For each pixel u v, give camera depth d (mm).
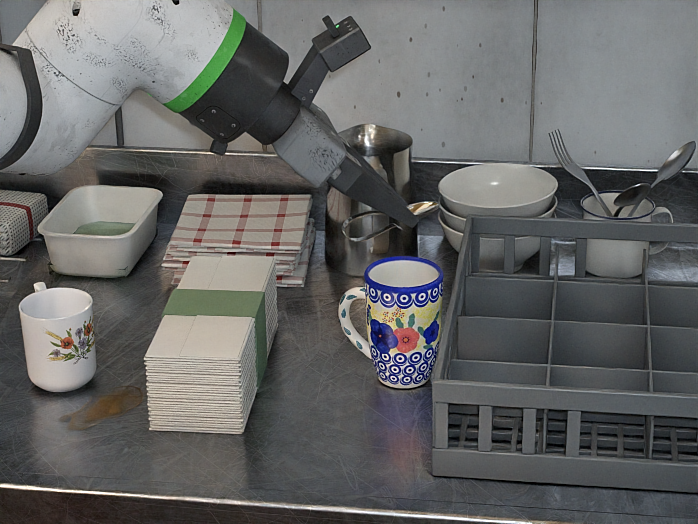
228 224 1926
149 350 1562
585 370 1548
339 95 1972
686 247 1970
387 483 1493
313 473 1511
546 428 1475
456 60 1931
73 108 1355
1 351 1746
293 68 1966
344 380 1675
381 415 1608
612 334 1634
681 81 1901
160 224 2061
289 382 1673
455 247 1892
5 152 1307
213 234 1892
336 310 1826
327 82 1967
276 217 1941
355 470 1515
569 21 1891
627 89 1915
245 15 1947
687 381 1536
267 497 1469
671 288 1708
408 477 1502
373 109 1973
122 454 1547
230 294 1671
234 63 1366
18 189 2075
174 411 1577
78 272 1911
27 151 1329
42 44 1344
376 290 1607
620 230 1794
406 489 1483
